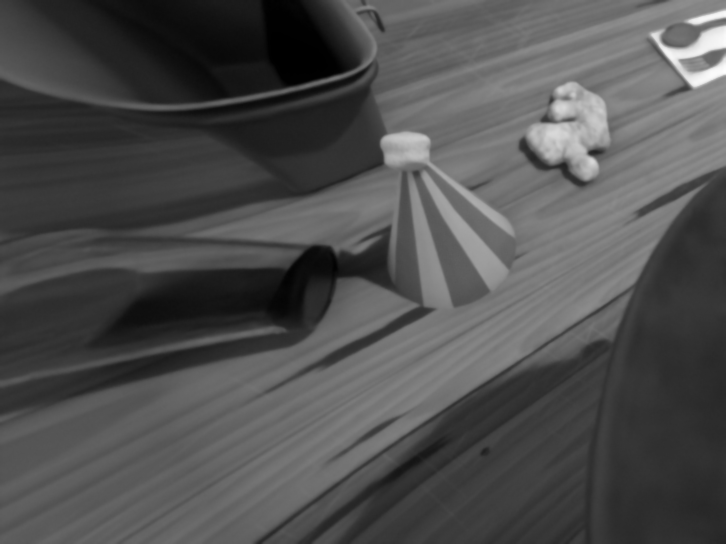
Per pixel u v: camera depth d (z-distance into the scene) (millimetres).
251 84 467
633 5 649
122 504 326
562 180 482
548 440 361
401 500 330
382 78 504
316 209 419
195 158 426
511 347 390
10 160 411
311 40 488
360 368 363
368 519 324
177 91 359
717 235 143
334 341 369
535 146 473
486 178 467
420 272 364
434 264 358
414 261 356
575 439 365
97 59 327
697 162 529
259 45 469
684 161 526
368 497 329
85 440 338
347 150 408
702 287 132
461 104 507
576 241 450
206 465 332
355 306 384
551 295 419
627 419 113
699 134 551
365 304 386
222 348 359
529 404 372
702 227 145
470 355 381
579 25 607
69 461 334
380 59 517
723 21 647
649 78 583
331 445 339
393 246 366
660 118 553
